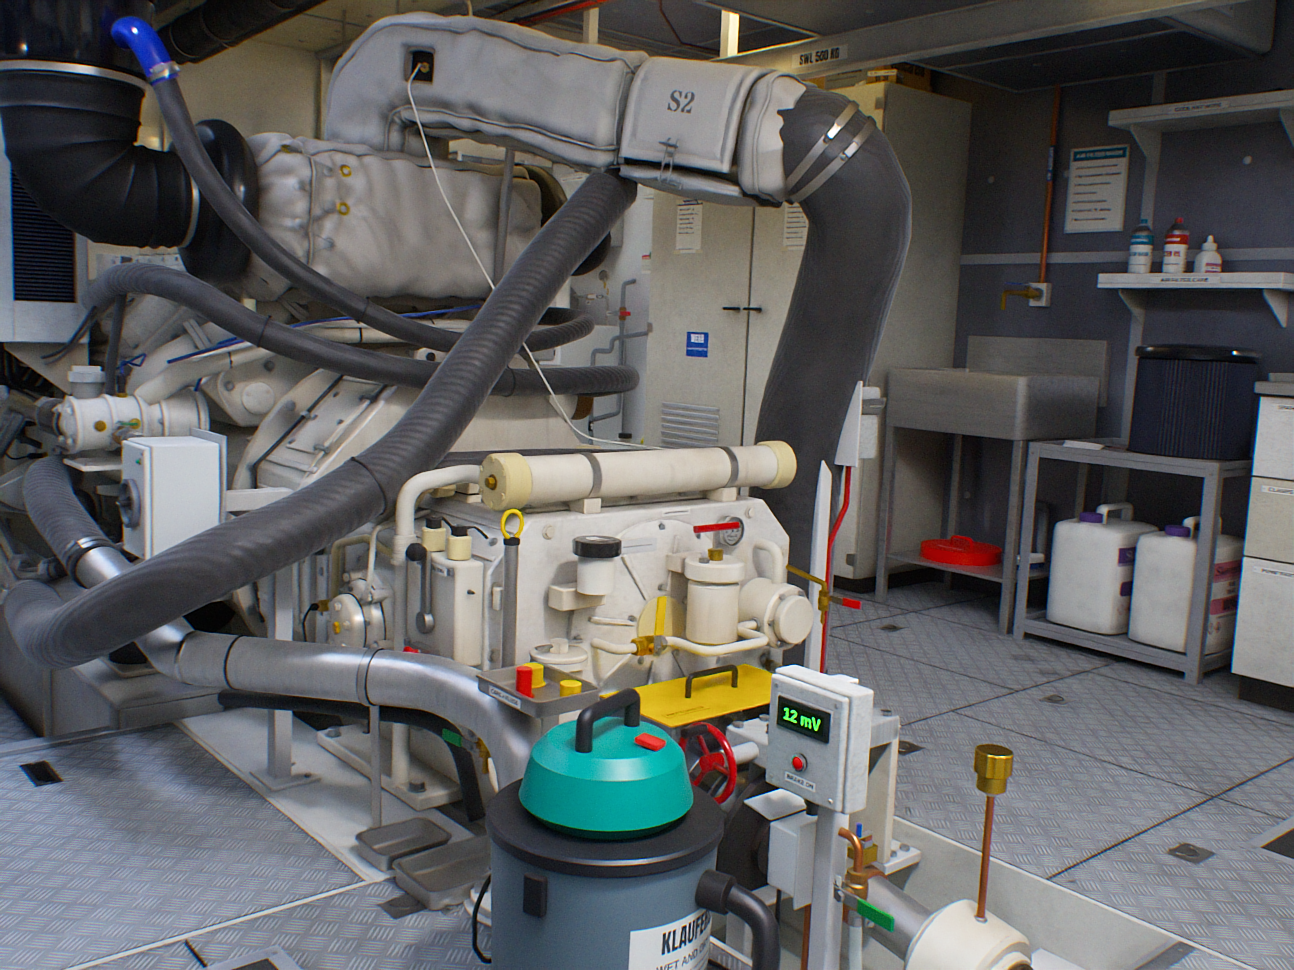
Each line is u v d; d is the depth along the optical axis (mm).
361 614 2305
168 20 4909
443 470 2230
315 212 2725
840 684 1435
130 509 2103
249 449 2820
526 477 2113
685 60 2568
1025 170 4164
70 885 1895
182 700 2682
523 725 1859
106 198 2550
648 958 1445
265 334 2505
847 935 2400
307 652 2069
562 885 1424
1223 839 2259
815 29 3431
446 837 2049
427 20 2815
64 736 2544
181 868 1968
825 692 1416
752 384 4545
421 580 2130
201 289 2480
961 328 4399
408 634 2208
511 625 2060
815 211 2493
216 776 2361
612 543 2089
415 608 2182
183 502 2100
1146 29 3282
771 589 2432
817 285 2624
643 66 2574
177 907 1840
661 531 2318
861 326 2654
